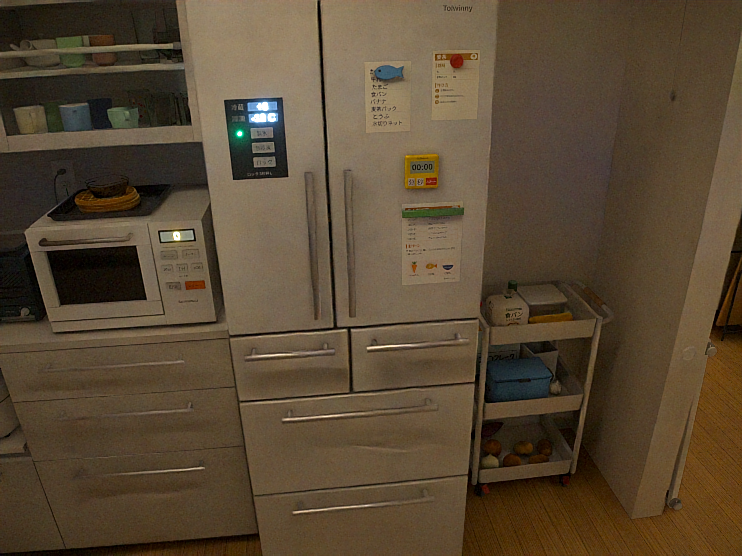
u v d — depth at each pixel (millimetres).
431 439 1662
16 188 1881
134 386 1721
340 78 1221
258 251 1361
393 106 1258
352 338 1491
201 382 1742
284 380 1518
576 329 1971
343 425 1603
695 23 1589
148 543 2057
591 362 2041
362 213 1353
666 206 1802
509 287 2088
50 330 1691
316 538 1774
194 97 1543
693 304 1749
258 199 1309
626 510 2159
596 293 2310
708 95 1564
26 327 1709
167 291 1646
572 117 2030
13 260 1638
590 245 2253
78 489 1857
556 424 2606
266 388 1522
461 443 1682
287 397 1557
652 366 1938
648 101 1854
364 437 1629
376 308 1462
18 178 1868
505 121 2008
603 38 1927
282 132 1251
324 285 1418
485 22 1208
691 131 1651
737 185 1597
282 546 1772
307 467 1651
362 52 1204
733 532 2048
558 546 2027
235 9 1140
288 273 1393
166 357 1693
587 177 2132
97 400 1726
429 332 1510
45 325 1720
